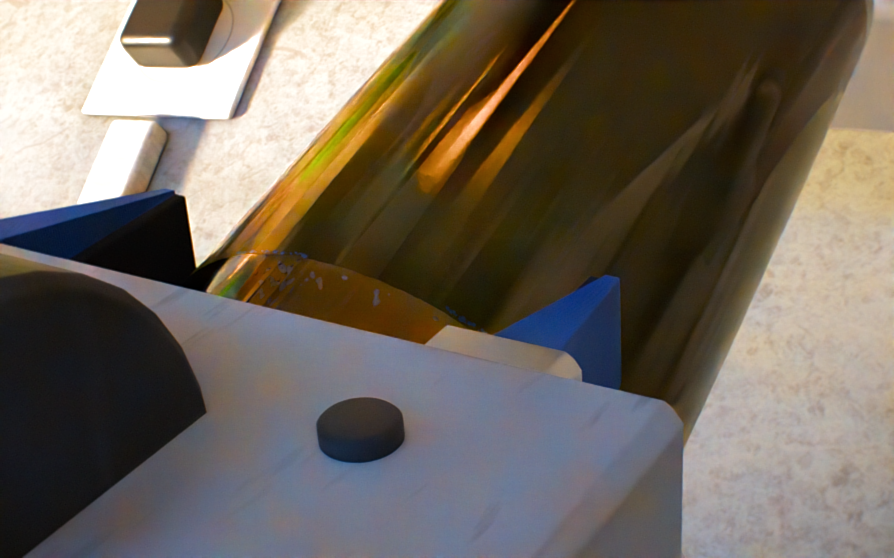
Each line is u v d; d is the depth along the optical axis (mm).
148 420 104
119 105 684
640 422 105
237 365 116
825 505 480
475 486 100
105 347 99
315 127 639
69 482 98
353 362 115
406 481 101
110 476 102
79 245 184
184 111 666
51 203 676
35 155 696
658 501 106
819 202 534
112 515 99
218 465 104
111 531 98
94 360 98
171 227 195
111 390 100
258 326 121
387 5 658
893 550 465
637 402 107
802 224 532
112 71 697
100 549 96
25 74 727
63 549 96
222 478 102
